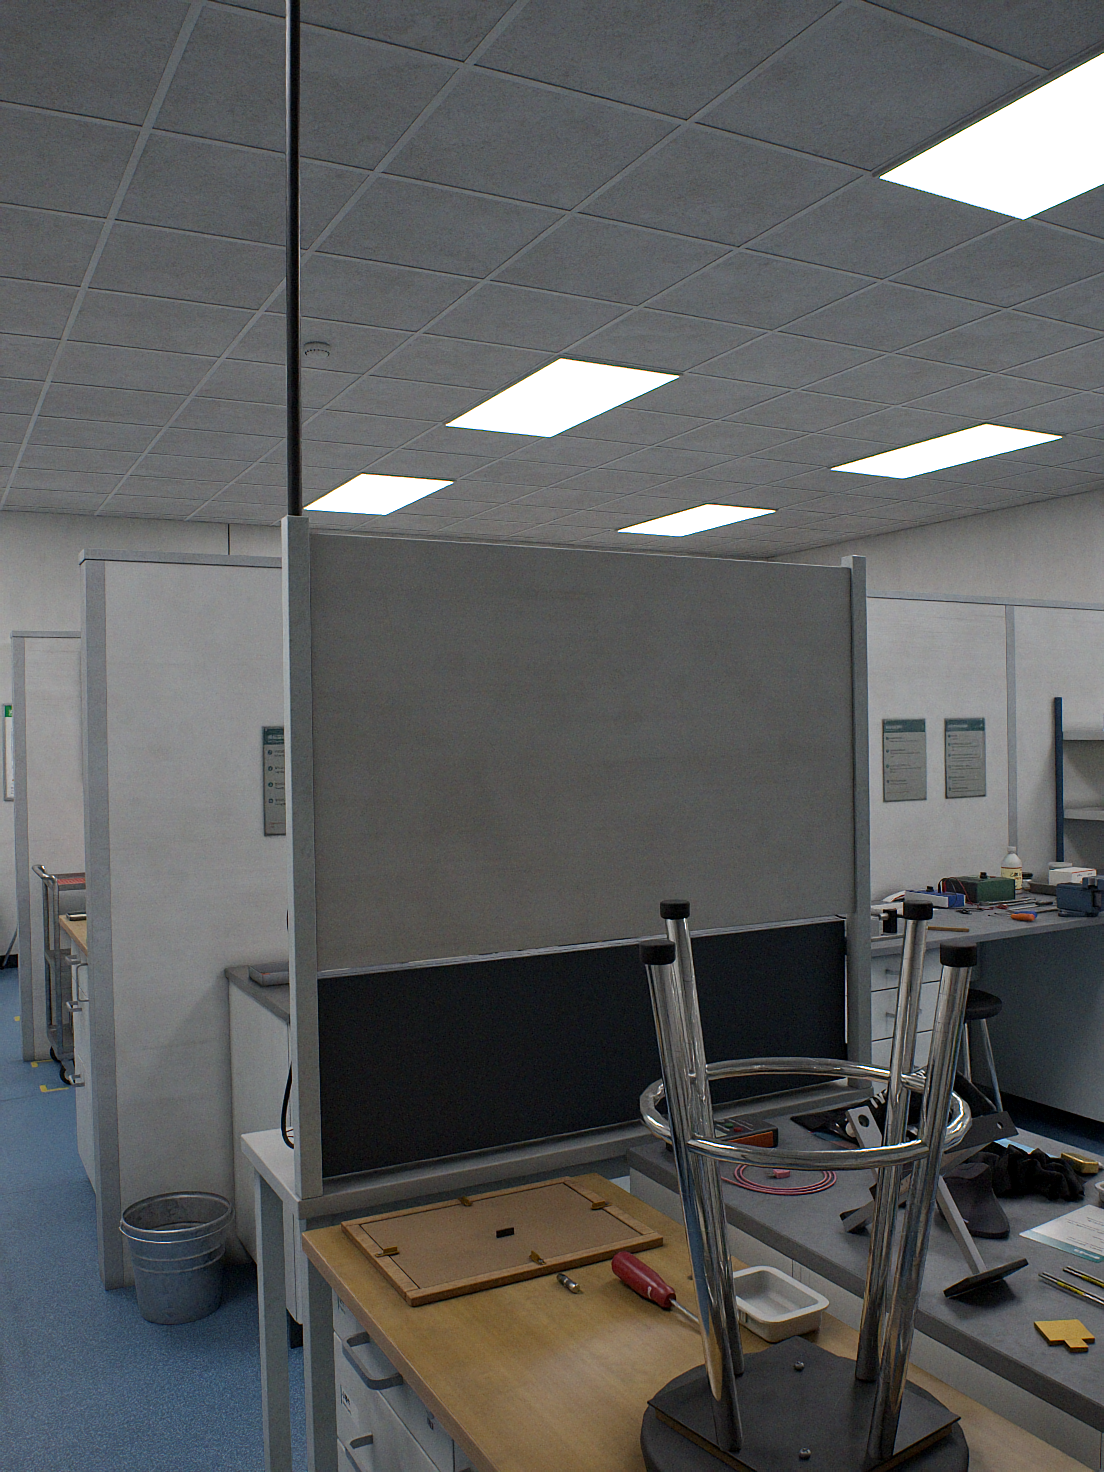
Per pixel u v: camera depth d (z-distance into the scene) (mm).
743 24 2553
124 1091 3261
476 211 3497
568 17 2522
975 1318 1233
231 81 2744
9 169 3135
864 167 3237
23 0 2391
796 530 9333
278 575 3466
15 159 3080
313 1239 1539
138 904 3282
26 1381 2752
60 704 5671
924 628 4637
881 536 9556
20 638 5586
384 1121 1683
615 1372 1203
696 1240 952
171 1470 2411
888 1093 1106
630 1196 1673
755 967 1984
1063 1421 1095
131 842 3274
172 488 7344
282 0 2434
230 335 4547
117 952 3255
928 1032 3675
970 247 3792
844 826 2040
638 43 2626
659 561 1868
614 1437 1087
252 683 3430
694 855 1897
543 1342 1267
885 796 4535
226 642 3396
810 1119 1876
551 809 1779
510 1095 1775
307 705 1602
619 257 3864
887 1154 900
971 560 8745
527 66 2715
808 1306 1302
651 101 2881
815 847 2011
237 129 2972
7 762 7905
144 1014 3287
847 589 2045
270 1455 1833
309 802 1603
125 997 3264
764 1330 1256
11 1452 2463
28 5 2409
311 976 1604
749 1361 1118
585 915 1806
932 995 3682
